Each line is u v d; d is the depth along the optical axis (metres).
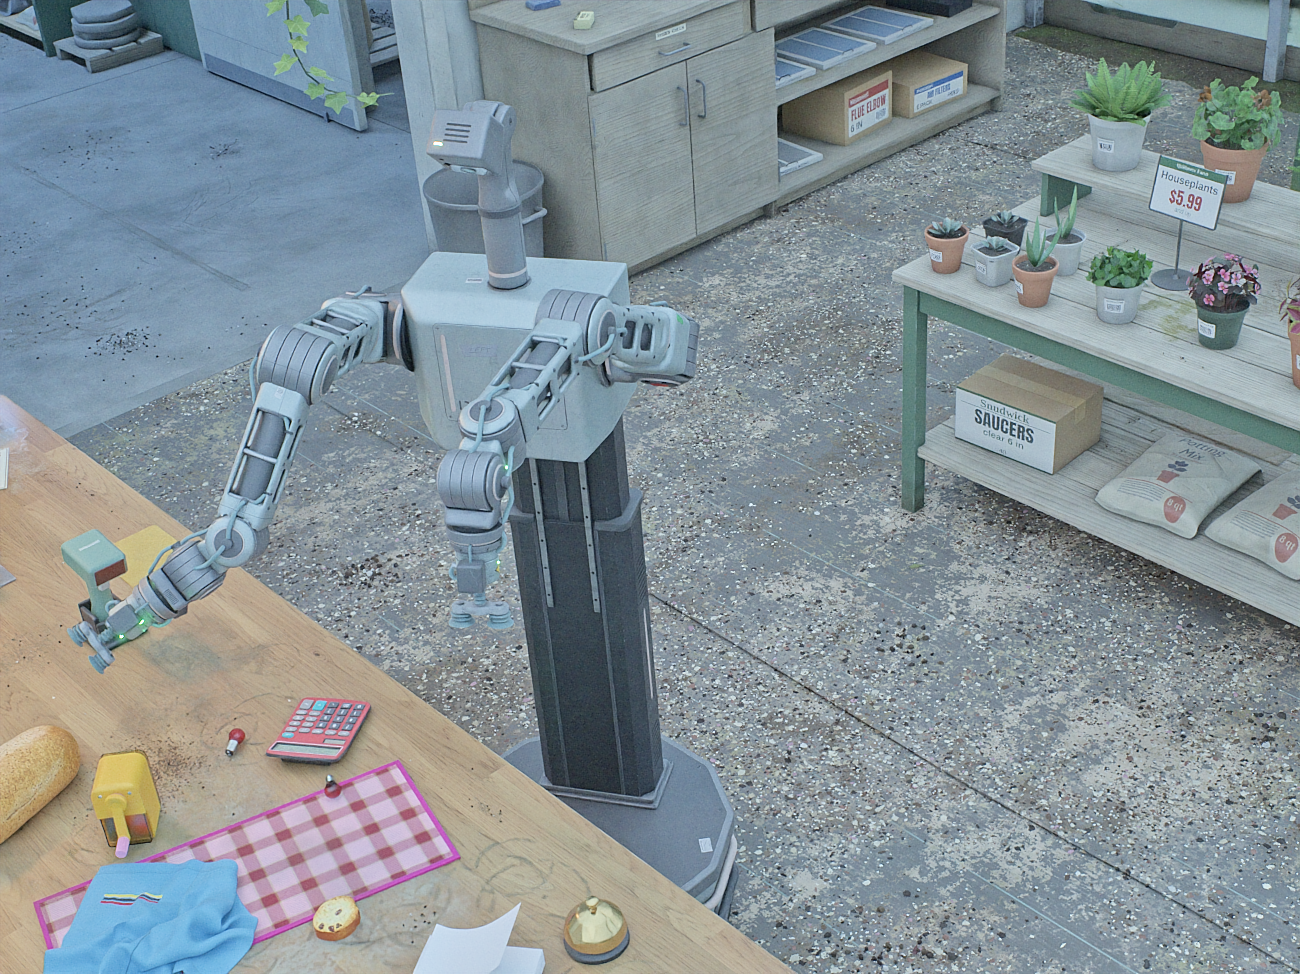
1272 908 3.421
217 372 5.561
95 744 2.662
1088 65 7.399
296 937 2.306
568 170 5.697
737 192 6.081
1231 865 3.523
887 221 6.209
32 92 7.935
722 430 5.072
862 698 4.025
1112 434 4.545
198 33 7.913
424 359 2.721
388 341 2.754
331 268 6.161
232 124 7.431
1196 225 4.052
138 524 3.175
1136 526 4.190
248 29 7.566
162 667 2.813
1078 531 4.536
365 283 6.041
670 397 5.251
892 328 5.532
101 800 2.415
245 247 6.357
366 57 7.353
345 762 2.592
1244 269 3.839
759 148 6.077
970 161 6.615
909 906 3.485
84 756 2.640
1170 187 4.084
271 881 2.389
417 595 4.477
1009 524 4.582
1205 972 3.300
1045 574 4.388
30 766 2.510
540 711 3.353
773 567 4.485
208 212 6.649
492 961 2.129
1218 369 3.801
